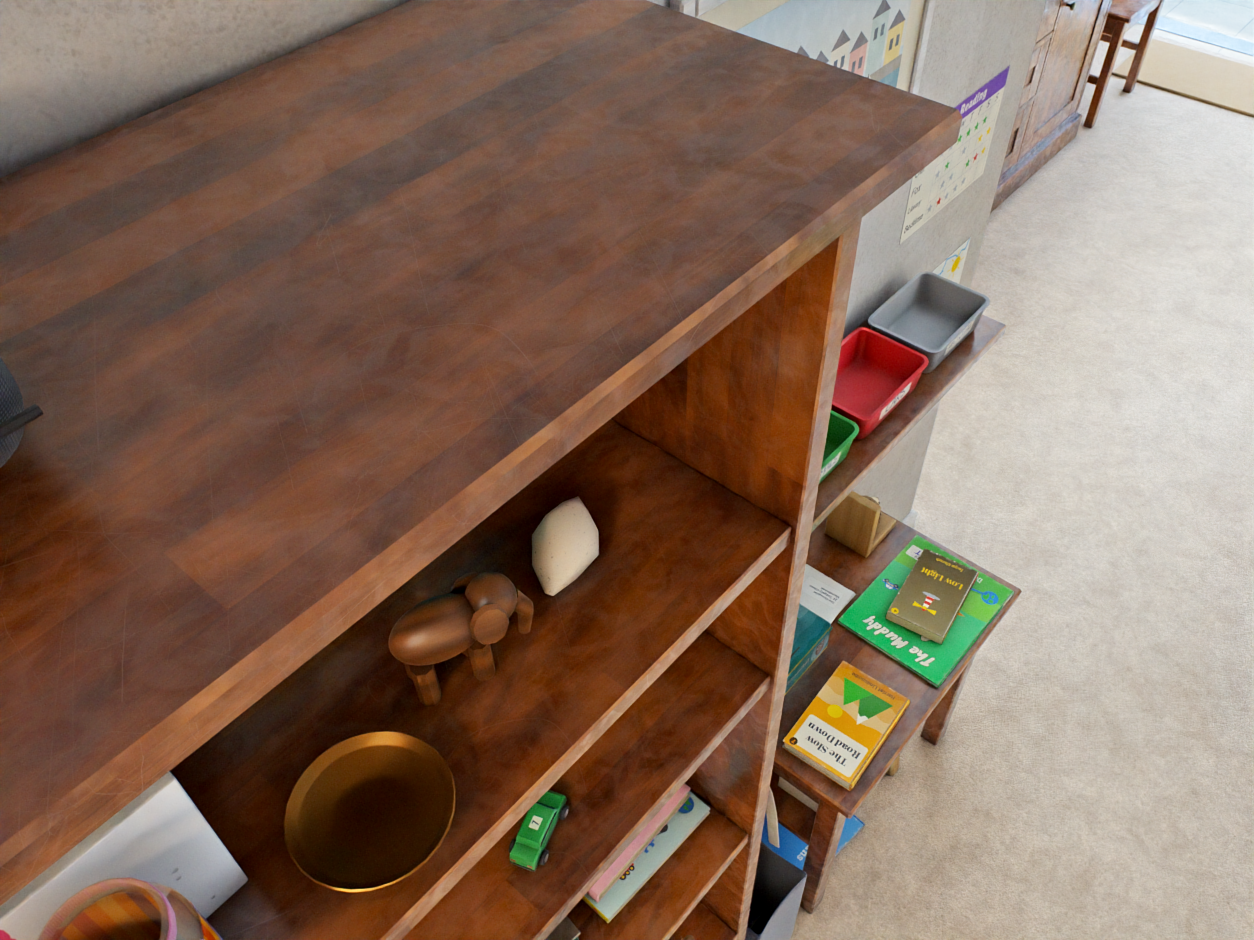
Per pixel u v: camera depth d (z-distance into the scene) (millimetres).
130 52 669
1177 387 3207
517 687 828
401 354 511
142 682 387
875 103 672
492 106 676
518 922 946
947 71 1635
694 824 1400
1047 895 2169
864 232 1685
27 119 641
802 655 1846
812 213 589
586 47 731
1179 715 2447
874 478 2384
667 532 934
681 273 552
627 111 669
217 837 676
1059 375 3251
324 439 472
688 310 531
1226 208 3858
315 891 721
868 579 2040
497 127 658
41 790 358
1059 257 3667
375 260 564
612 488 971
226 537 434
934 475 2973
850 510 2021
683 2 1040
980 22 1642
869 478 2354
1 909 566
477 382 496
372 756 776
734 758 1297
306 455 465
